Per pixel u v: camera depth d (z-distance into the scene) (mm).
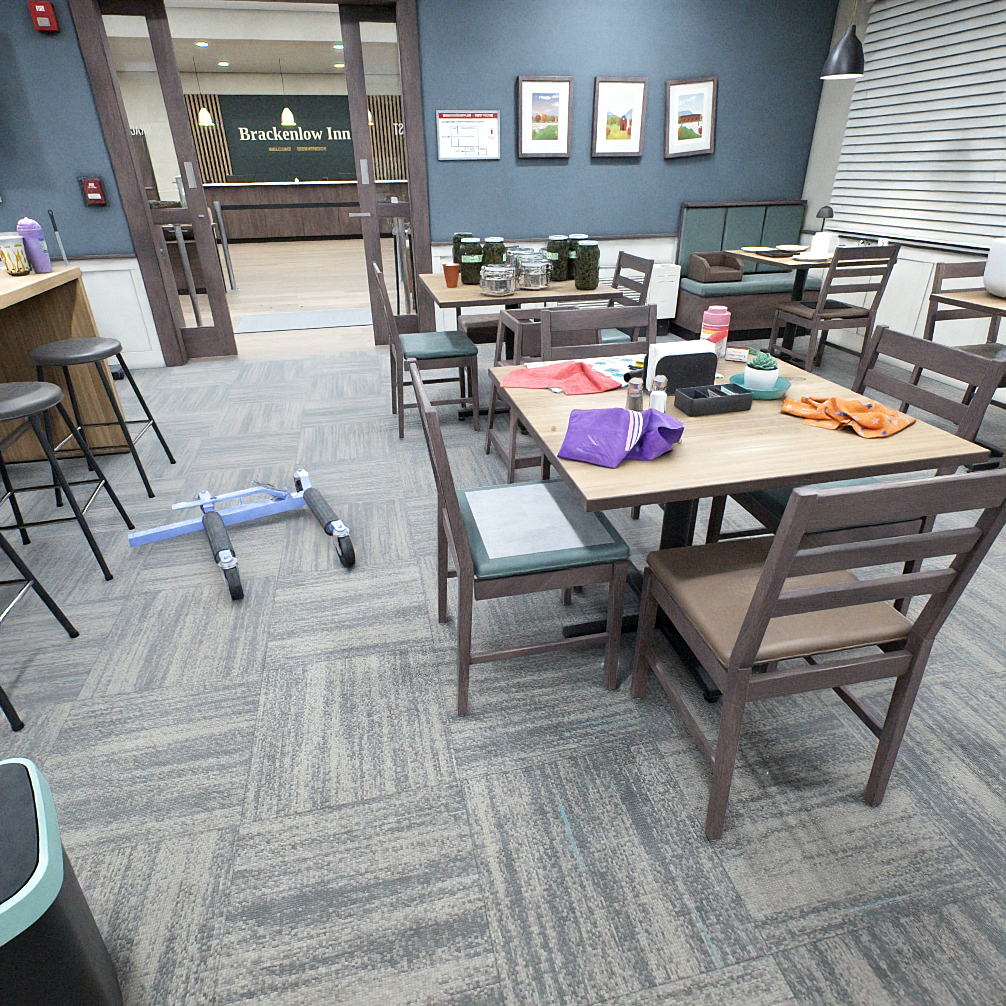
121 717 1688
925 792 1453
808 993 1105
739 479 1221
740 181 5059
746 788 1469
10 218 4128
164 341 4648
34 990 846
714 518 2063
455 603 2110
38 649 1935
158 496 2840
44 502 2804
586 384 1733
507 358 3520
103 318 4507
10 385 2141
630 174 4850
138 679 1814
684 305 5141
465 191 4651
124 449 3264
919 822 1387
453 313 5033
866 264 3897
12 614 2091
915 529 1727
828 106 4831
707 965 1146
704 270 4853
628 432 1270
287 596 2158
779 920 1212
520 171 4670
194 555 2398
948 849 1332
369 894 1266
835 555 1028
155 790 1487
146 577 2272
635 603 2096
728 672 1191
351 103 4379
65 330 2957
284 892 1272
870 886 1266
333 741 1607
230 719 1677
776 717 1656
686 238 5040
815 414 1484
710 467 1271
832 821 1392
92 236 4272
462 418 3638
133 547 2455
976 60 3633
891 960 1148
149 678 1817
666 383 1504
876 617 1281
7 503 2800
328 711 1696
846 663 1230
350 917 1228
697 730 1377
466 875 1298
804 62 4758
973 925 1199
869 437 1389
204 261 4622
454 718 1669
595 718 1662
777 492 1774
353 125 4440
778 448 1351
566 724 1645
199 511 2708
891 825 1382
